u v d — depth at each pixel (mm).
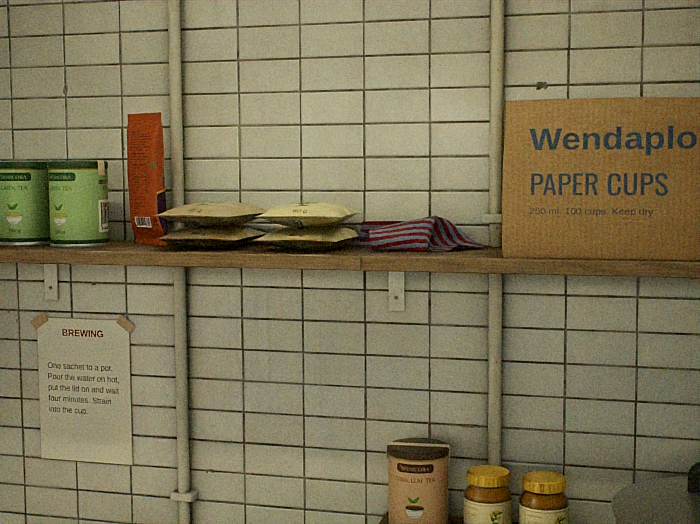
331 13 1608
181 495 1722
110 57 1713
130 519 1778
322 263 1432
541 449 1581
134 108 1709
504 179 1361
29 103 1759
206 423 1725
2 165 1626
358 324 1640
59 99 1744
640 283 1522
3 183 1630
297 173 1645
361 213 1623
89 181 1585
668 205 1316
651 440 1537
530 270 1358
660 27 1483
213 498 1733
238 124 1664
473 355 1596
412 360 1622
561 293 1553
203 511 1740
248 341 1692
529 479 1486
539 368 1571
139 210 1614
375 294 1629
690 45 1475
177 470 1746
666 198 1316
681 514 1295
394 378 1633
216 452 1724
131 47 1701
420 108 1585
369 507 1662
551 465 1579
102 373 1764
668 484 1410
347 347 1648
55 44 1737
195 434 1732
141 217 1614
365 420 1651
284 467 1695
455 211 1584
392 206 1609
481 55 1553
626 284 1527
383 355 1634
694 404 1516
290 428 1686
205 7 1662
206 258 1476
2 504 1843
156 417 1748
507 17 1539
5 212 1633
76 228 1583
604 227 1337
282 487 1699
